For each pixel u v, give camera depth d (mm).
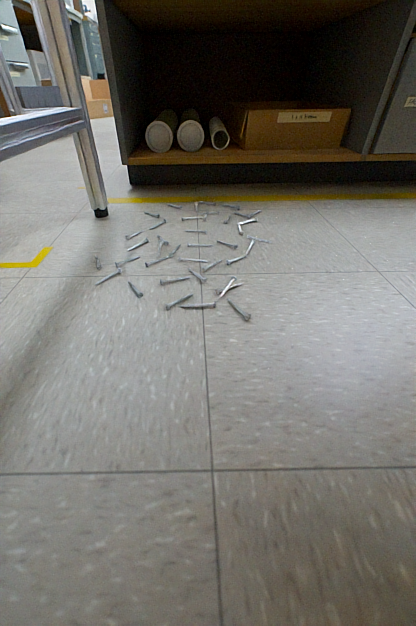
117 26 683
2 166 1098
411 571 177
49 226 621
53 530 196
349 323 359
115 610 165
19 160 1183
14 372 304
